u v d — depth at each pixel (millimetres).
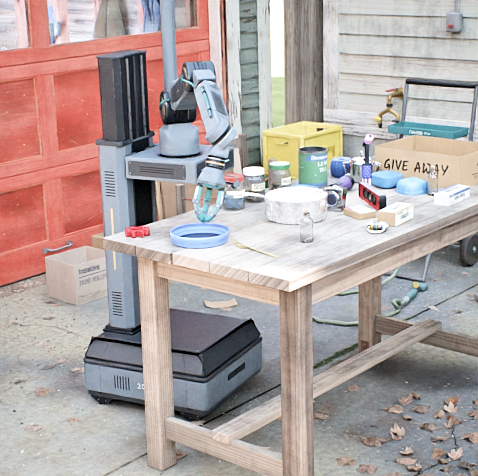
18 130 5627
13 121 5595
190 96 3760
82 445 3951
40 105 5693
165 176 4024
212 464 3784
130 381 4167
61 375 4565
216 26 6504
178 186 5816
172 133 4021
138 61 4121
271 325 5053
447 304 5264
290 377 3277
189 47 6451
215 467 3763
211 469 3750
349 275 3393
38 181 5757
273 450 3870
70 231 5991
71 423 4127
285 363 3278
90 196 6061
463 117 6410
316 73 7009
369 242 3394
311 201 3595
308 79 6956
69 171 5905
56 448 3936
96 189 6087
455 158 3976
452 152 4280
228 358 4171
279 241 3432
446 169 4009
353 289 5448
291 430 3322
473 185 4062
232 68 6549
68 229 5978
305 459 3346
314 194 3757
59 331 5058
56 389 4430
